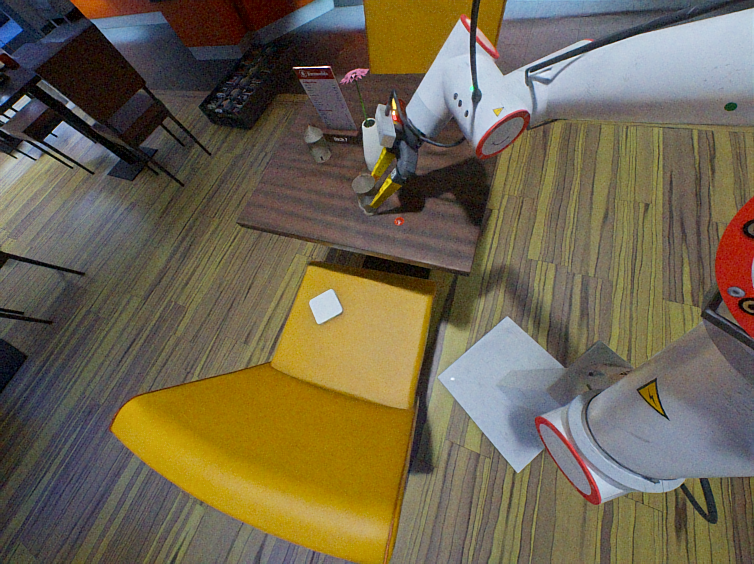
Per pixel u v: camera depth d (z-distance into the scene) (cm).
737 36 18.1
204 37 255.2
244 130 215.5
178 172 211.9
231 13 238.7
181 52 300.2
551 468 95.0
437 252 56.2
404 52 105.8
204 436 42.9
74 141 269.6
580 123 150.3
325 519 32.9
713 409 15.3
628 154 136.7
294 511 33.9
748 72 17.6
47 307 182.2
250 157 200.3
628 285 113.0
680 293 107.9
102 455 132.1
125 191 216.7
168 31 332.9
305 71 57.0
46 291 188.9
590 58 27.7
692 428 17.2
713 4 15.3
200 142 221.9
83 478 129.5
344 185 69.2
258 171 192.0
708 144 129.9
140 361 149.2
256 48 237.8
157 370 144.7
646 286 111.4
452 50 34.8
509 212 137.9
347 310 85.3
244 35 255.5
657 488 27.0
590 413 29.8
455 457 102.1
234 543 106.1
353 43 232.7
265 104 218.7
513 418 102.1
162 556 109.5
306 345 83.6
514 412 102.8
